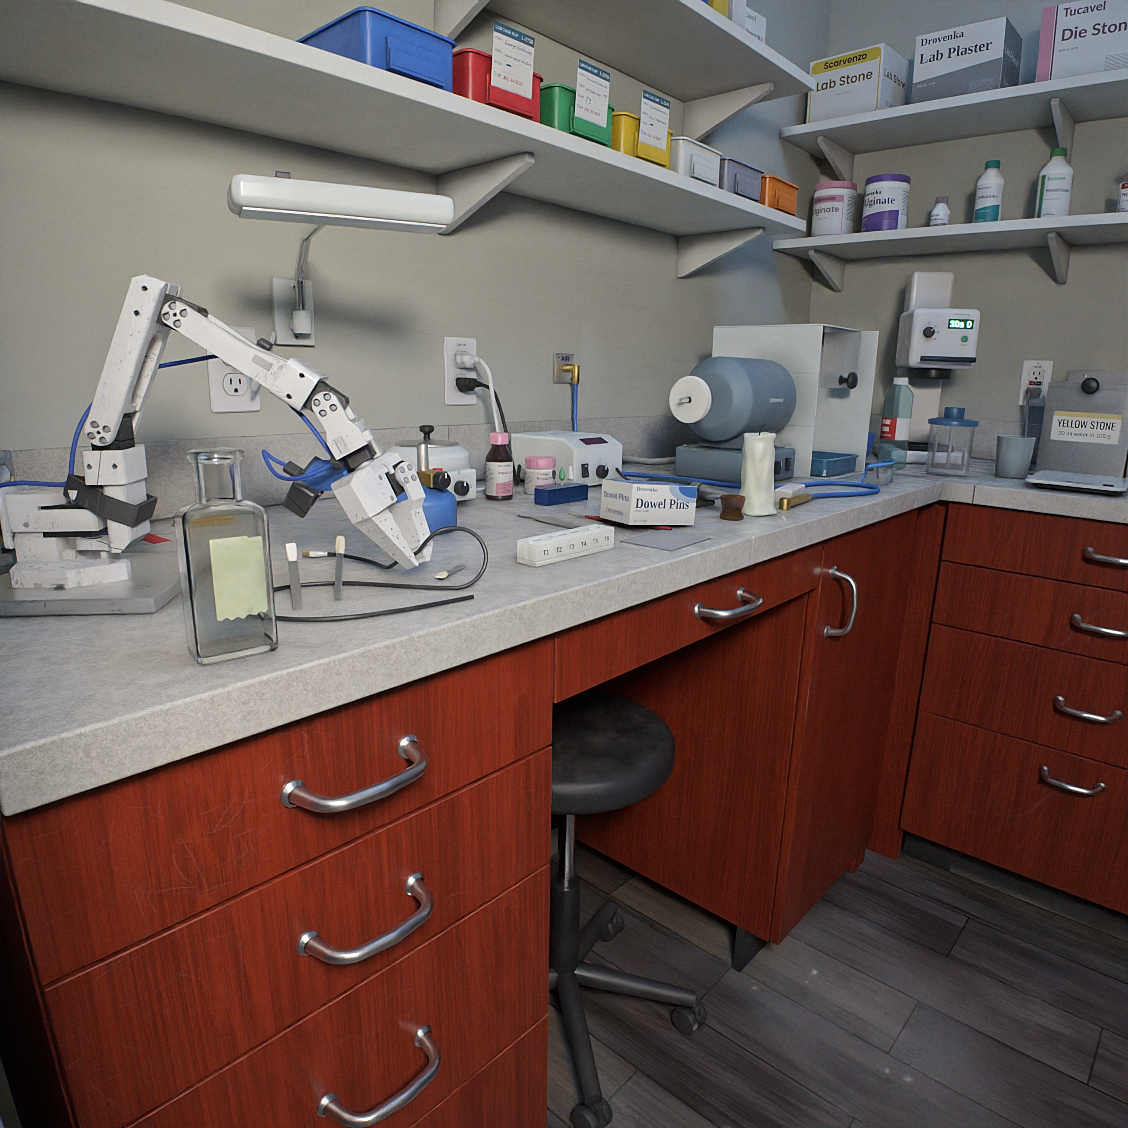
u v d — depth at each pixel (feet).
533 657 2.285
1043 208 5.354
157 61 2.381
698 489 3.626
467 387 4.188
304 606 2.028
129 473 2.041
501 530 3.051
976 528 4.840
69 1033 1.441
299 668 1.619
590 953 4.746
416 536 2.256
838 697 4.317
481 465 4.425
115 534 2.053
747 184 4.669
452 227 3.909
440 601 2.055
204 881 1.612
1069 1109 3.634
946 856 5.555
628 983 4.121
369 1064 2.079
